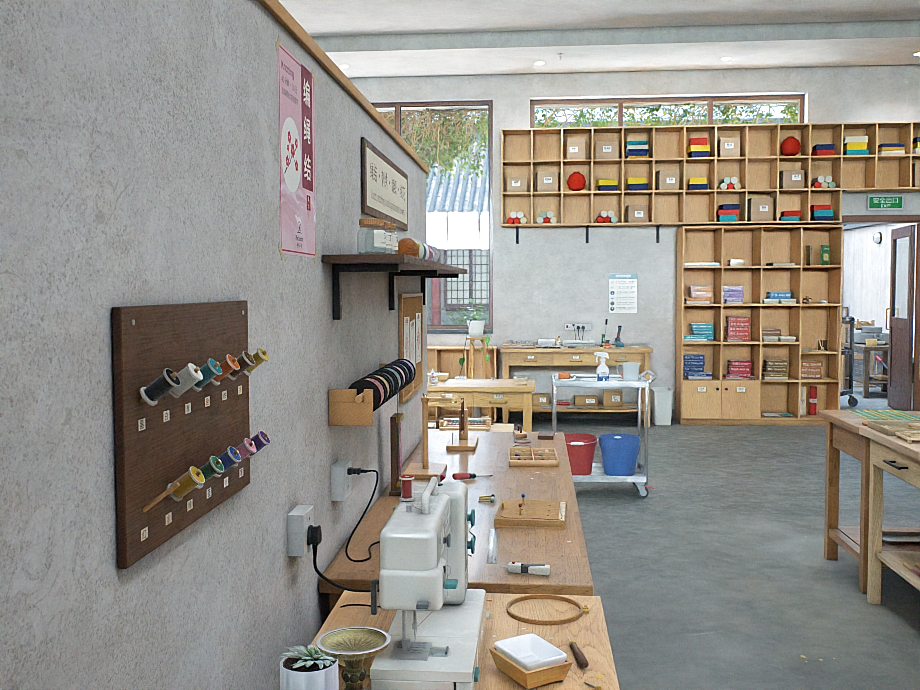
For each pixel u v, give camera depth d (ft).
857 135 30.834
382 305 9.889
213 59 4.692
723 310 31.519
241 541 5.147
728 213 30.540
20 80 2.934
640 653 11.607
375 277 9.454
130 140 3.731
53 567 3.138
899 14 26.361
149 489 3.811
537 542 7.880
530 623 6.069
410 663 4.828
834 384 30.504
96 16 3.441
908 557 13.069
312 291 6.781
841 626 12.500
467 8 25.648
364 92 32.219
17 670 2.920
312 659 4.800
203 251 4.553
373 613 5.022
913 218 30.809
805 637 12.114
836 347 30.207
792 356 30.951
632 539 16.819
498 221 32.055
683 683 10.728
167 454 3.997
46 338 3.091
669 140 31.377
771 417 30.465
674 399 31.858
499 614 6.246
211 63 4.663
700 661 11.353
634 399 31.978
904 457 12.048
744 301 31.442
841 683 10.713
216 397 4.611
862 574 13.815
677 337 31.367
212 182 4.679
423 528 4.818
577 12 26.060
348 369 8.092
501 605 6.422
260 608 5.505
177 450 4.109
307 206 6.622
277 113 5.857
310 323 6.722
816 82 30.882
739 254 31.372
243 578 5.183
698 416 30.477
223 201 4.844
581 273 31.903
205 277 4.581
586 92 31.557
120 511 3.591
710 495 20.317
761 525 17.767
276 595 5.845
